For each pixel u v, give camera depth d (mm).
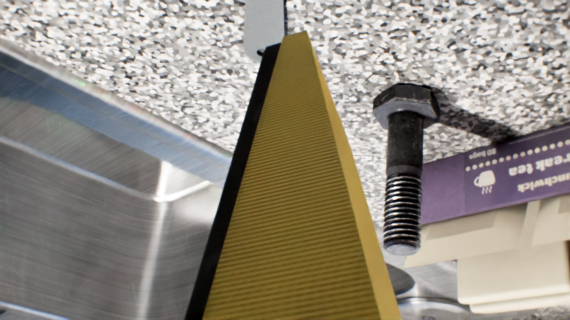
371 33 272
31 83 326
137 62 306
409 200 283
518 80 290
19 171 777
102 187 843
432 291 549
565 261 341
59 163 809
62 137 754
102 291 814
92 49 300
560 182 305
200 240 801
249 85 314
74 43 298
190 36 285
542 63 278
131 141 369
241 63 299
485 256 372
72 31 290
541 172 313
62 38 295
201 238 801
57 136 753
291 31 276
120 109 337
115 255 835
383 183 390
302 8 263
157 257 847
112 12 276
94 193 834
